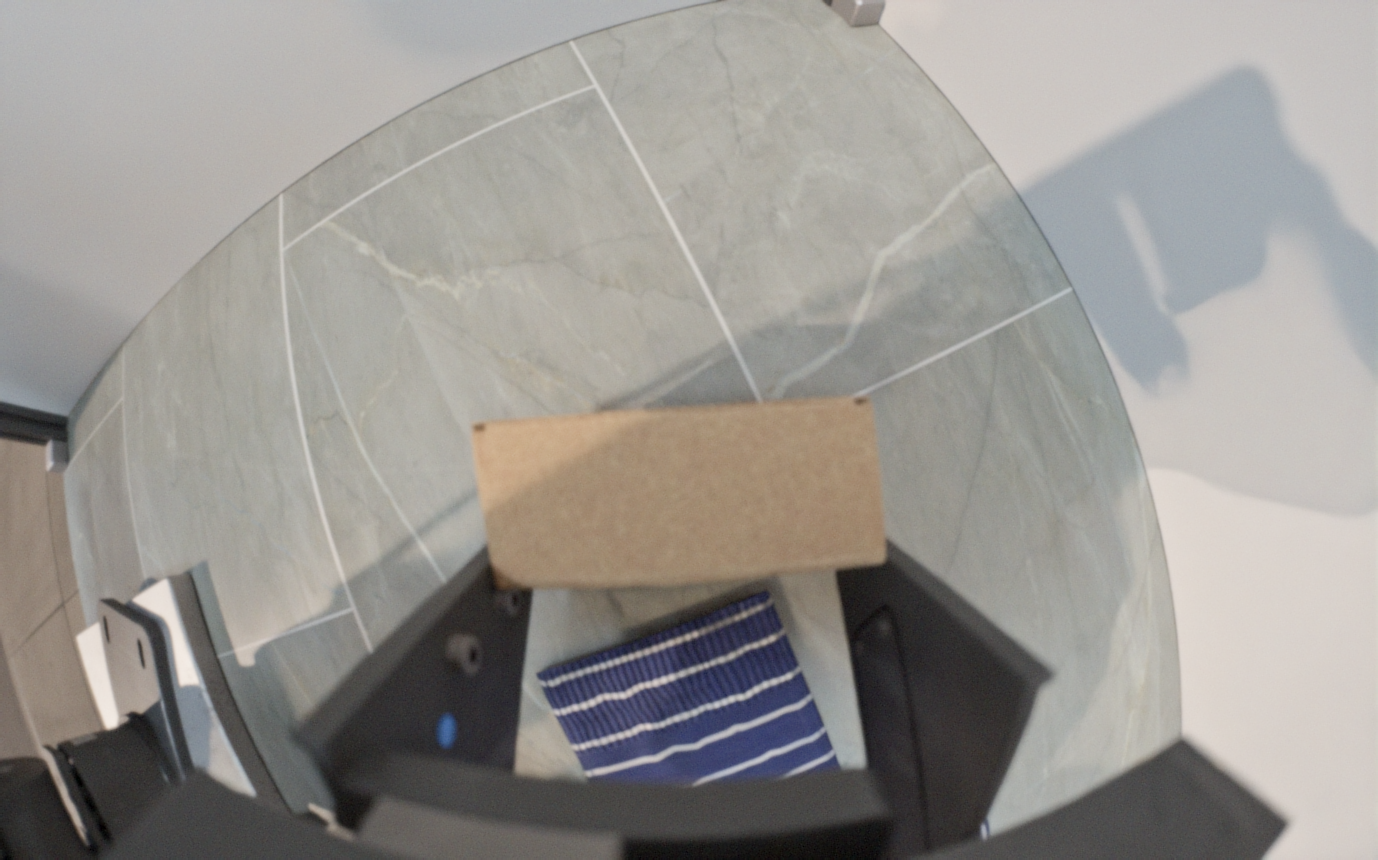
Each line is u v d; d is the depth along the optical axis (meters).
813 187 0.165
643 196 0.165
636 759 0.132
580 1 0.160
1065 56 0.103
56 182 0.065
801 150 0.168
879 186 0.165
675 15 0.183
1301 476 0.065
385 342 0.158
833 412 0.081
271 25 0.096
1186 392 0.115
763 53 0.178
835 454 0.080
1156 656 0.132
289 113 0.138
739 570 0.077
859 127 0.170
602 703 0.136
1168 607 0.135
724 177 0.166
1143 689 0.130
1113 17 0.075
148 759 0.092
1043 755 0.129
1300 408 0.063
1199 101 0.064
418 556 0.146
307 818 0.055
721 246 0.161
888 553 0.079
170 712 0.112
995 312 0.157
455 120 0.174
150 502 0.150
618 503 0.079
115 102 0.068
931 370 0.154
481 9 0.144
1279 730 0.057
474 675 0.066
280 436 0.154
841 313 0.157
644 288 0.159
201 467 0.152
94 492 0.150
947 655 0.055
